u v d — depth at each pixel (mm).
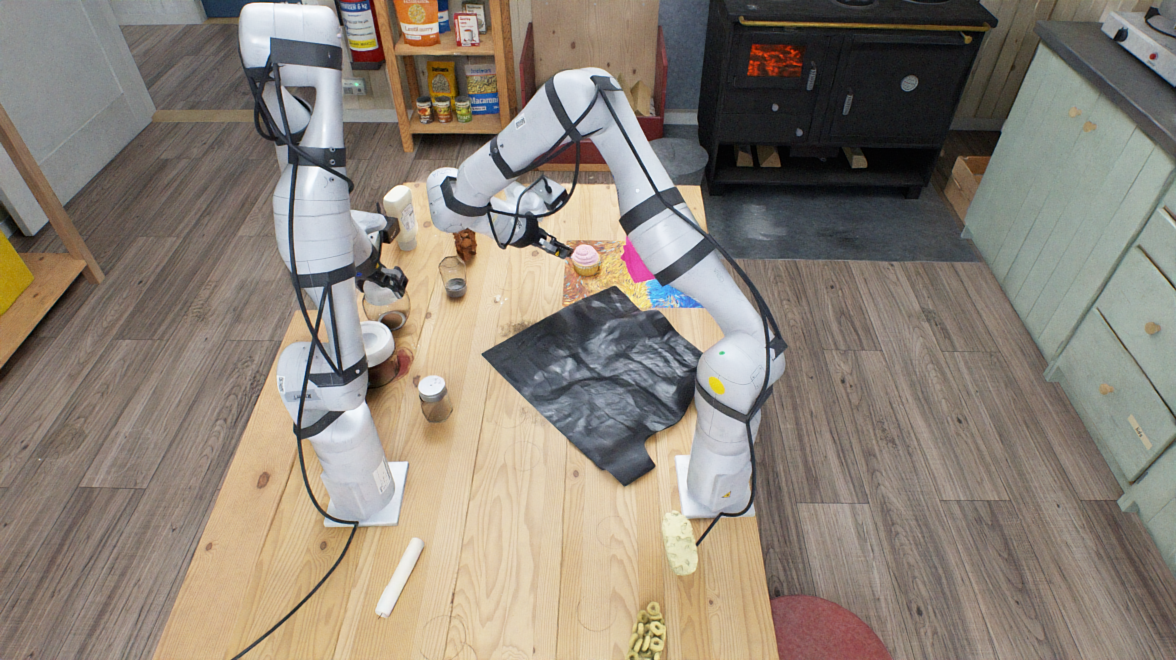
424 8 2961
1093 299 2086
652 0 3128
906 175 3062
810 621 1289
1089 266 2092
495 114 3396
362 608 1010
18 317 2340
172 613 1297
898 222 2971
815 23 2467
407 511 1126
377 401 1292
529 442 1228
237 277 2685
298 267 852
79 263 2552
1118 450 1958
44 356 2374
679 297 1504
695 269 924
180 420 2180
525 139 961
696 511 1117
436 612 1007
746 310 943
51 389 2267
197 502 1968
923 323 2523
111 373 2321
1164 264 1800
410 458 1201
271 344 2425
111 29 3302
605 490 1158
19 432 2137
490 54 3028
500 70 3076
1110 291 2001
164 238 2864
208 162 3298
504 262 1589
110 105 3274
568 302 1490
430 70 3306
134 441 2119
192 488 2001
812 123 2825
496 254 1610
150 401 2234
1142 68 2025
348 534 1096
